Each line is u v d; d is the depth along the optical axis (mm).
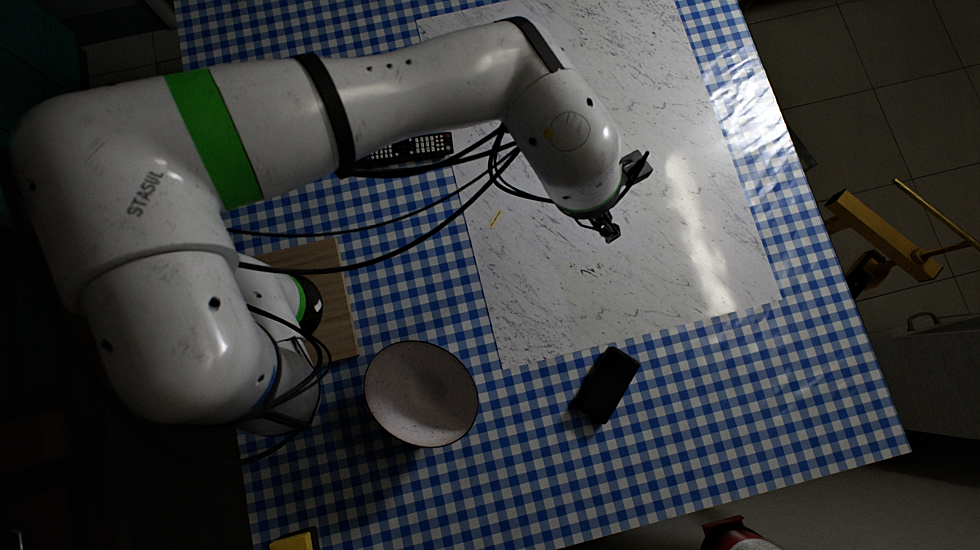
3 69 1489
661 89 1082
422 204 1030
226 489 1639
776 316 990
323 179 1039
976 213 1834
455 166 1045
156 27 1943
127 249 337
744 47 1103
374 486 926
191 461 472
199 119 384
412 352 901
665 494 926
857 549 1136
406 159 1034
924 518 1198
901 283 1783
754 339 981
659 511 920
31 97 1570
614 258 1010
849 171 1863
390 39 1102
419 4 1119
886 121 1902
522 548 907
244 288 734
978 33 1977
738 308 992
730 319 988
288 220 1022
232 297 382
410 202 1031
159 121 373
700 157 1052
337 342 960
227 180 409
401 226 1021
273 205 1028
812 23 1981
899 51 1960
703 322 987
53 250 341
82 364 386
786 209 1033
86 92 374
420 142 1033
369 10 1116
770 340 981
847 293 1000
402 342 863
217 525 1620
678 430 948
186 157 383
